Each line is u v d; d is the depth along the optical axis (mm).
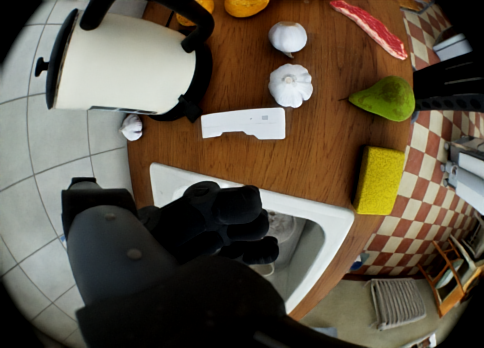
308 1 126
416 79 350
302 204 231
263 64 190
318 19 136
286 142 216
